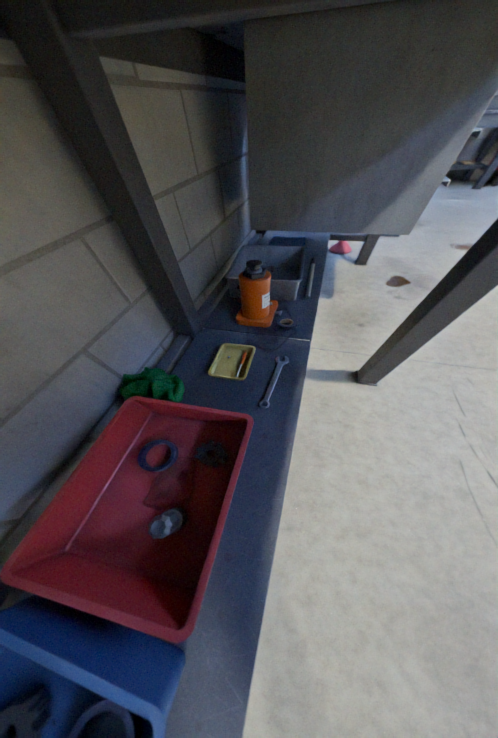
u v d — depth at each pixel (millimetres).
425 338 548
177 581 357
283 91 555
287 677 406
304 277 980
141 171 387
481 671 402
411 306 1119
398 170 642
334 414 747
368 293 1210
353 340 975
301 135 618
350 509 571
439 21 438
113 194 386
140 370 673
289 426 526
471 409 739
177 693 290
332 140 615
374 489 598
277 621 451
